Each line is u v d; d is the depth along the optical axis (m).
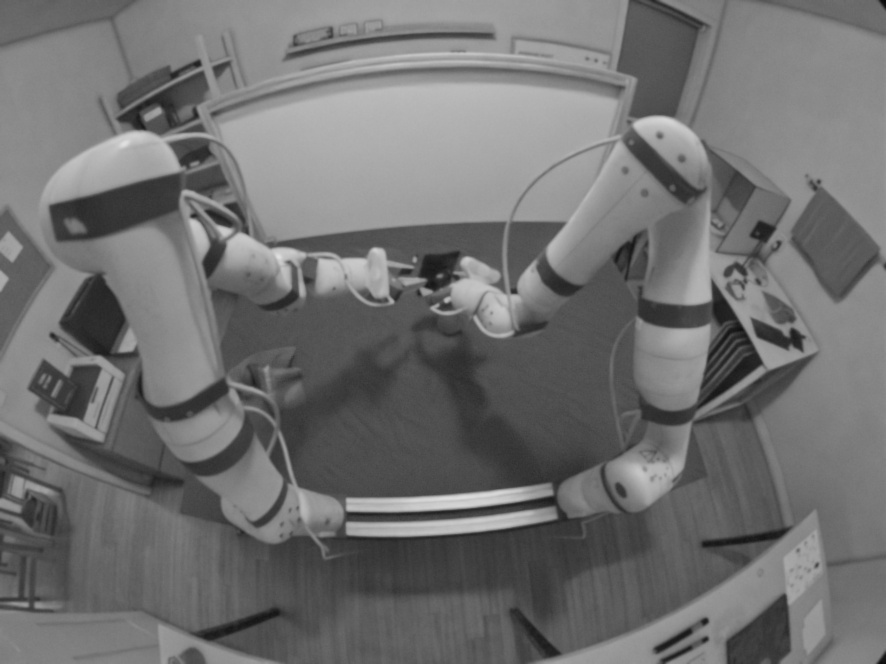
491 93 0.817
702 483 1.279
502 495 0.626
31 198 0.559
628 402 0.764
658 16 1.056
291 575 1.143
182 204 0.147
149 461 1.027
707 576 0.946
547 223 1.255
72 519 1.025
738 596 0.427
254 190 1.026
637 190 0.219
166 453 1.160
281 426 0.759
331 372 0.857
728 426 1.454
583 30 1.219
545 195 1.155
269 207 1.102
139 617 0.725
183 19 0.842
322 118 0.845
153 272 0.141
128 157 0.101
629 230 0.248
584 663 0.437
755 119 1.034
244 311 1.011
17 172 0.430
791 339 0.912
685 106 1.556
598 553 1.165
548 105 0.843
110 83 0.833
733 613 0.397
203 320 0.204
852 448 0.584
